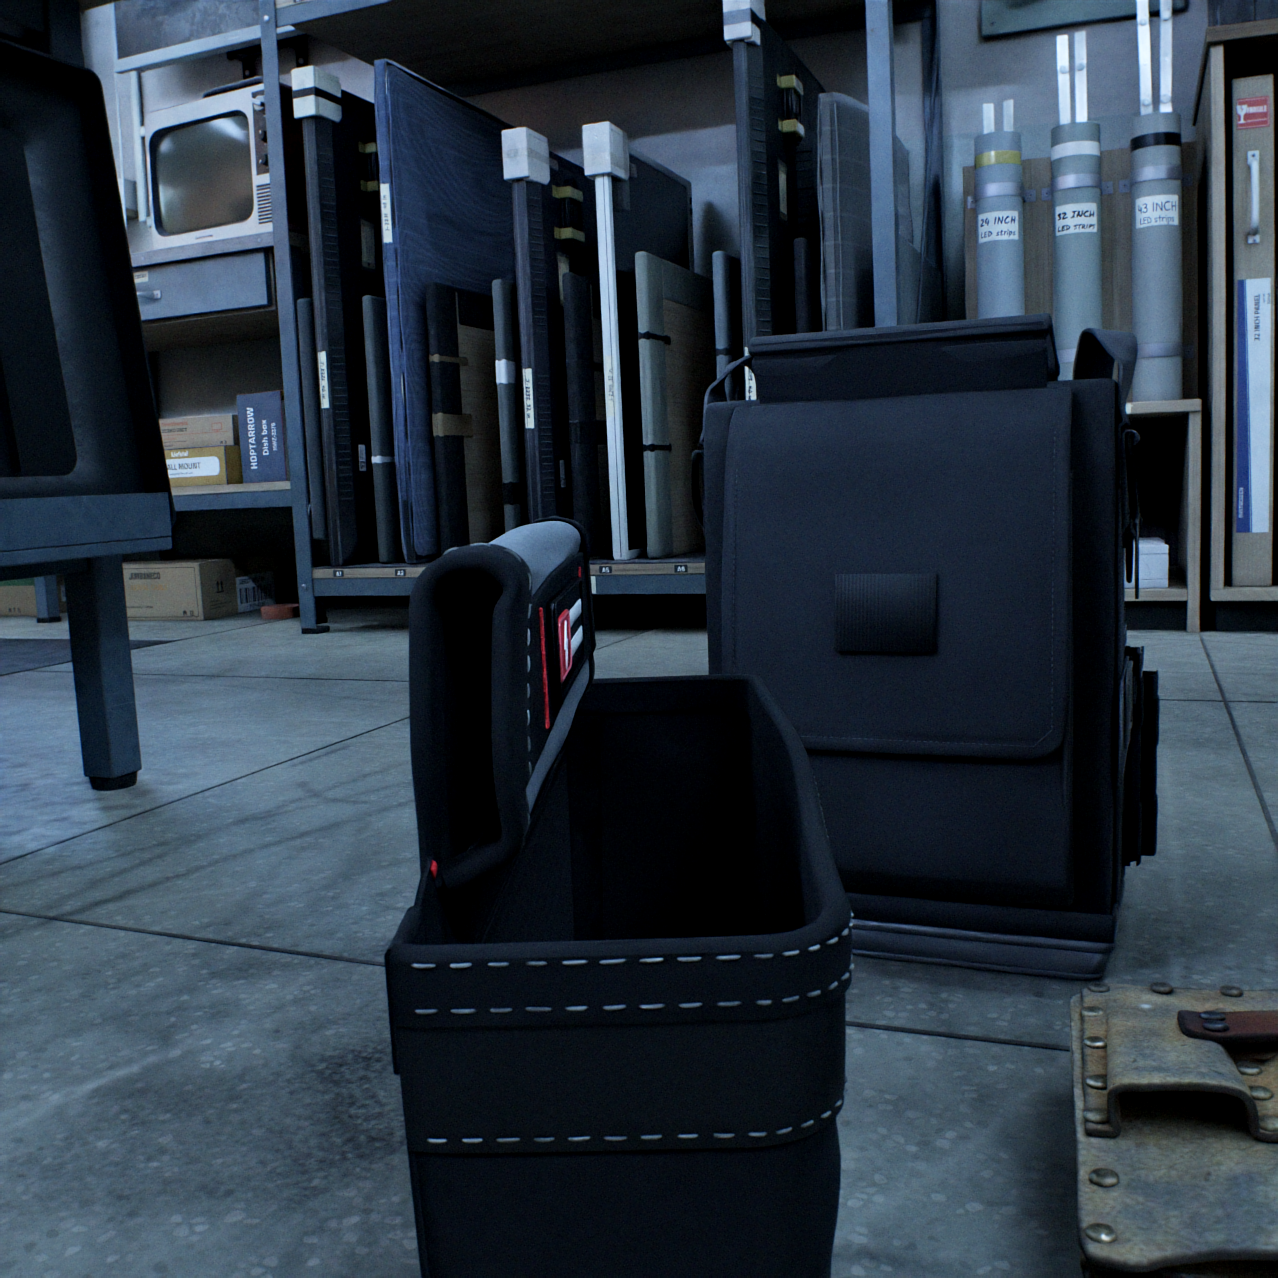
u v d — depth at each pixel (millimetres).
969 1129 510
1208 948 684
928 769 639
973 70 2350
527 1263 195
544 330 2205
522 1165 191
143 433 1128
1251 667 1575
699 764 430
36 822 1069
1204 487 2050
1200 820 926
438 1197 193
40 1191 488
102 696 1161
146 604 2808
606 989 183
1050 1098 531
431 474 2346
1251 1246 342
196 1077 585
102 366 1104
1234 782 1028
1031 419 611
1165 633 1911
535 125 2702
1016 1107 525
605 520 2309
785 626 654
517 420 2274
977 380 636
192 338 2906
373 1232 456
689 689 426
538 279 2186
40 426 1051
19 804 1135
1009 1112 522
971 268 2055
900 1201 461
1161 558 1930
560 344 2260
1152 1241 351
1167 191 1859
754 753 407
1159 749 1158
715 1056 185
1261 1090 419
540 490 2218
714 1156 189
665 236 2374
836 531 644
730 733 427
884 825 647
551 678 266
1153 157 1857
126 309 1117
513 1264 195
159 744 1390
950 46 2360
